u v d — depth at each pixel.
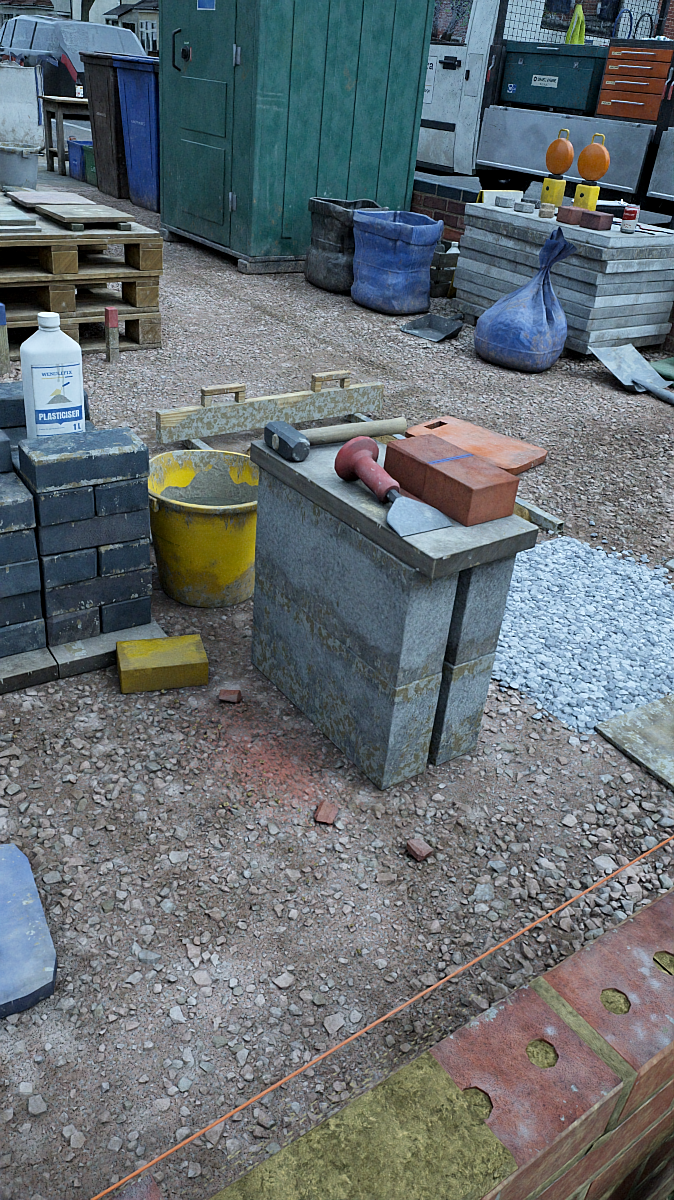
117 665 1.770
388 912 1.325
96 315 3.526
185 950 1.236
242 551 1.942
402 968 1.244
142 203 6.990
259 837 1.430
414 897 1.351
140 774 1.531
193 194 5.434
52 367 1.695
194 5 4.973
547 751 1.682
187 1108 1.051
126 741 1.595
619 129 6.258
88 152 7.793
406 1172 0.593
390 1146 0.605
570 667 1.908
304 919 1.299
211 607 2.007
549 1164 0.650
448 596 1.410
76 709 1.660
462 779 1.591
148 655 1.733
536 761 1.650
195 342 3.861
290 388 3.433
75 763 1.540
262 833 1.438
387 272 4.536
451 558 1.316
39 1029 1.119
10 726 1.609
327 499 1.473
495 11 6.999
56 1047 1.101
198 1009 1.162
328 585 1.531
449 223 5.419
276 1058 1.114
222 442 2.882
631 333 4.203
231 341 3.933
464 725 1.604
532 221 4.138
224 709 1.701
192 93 5.184
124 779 1.508
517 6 7.055
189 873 1.355
